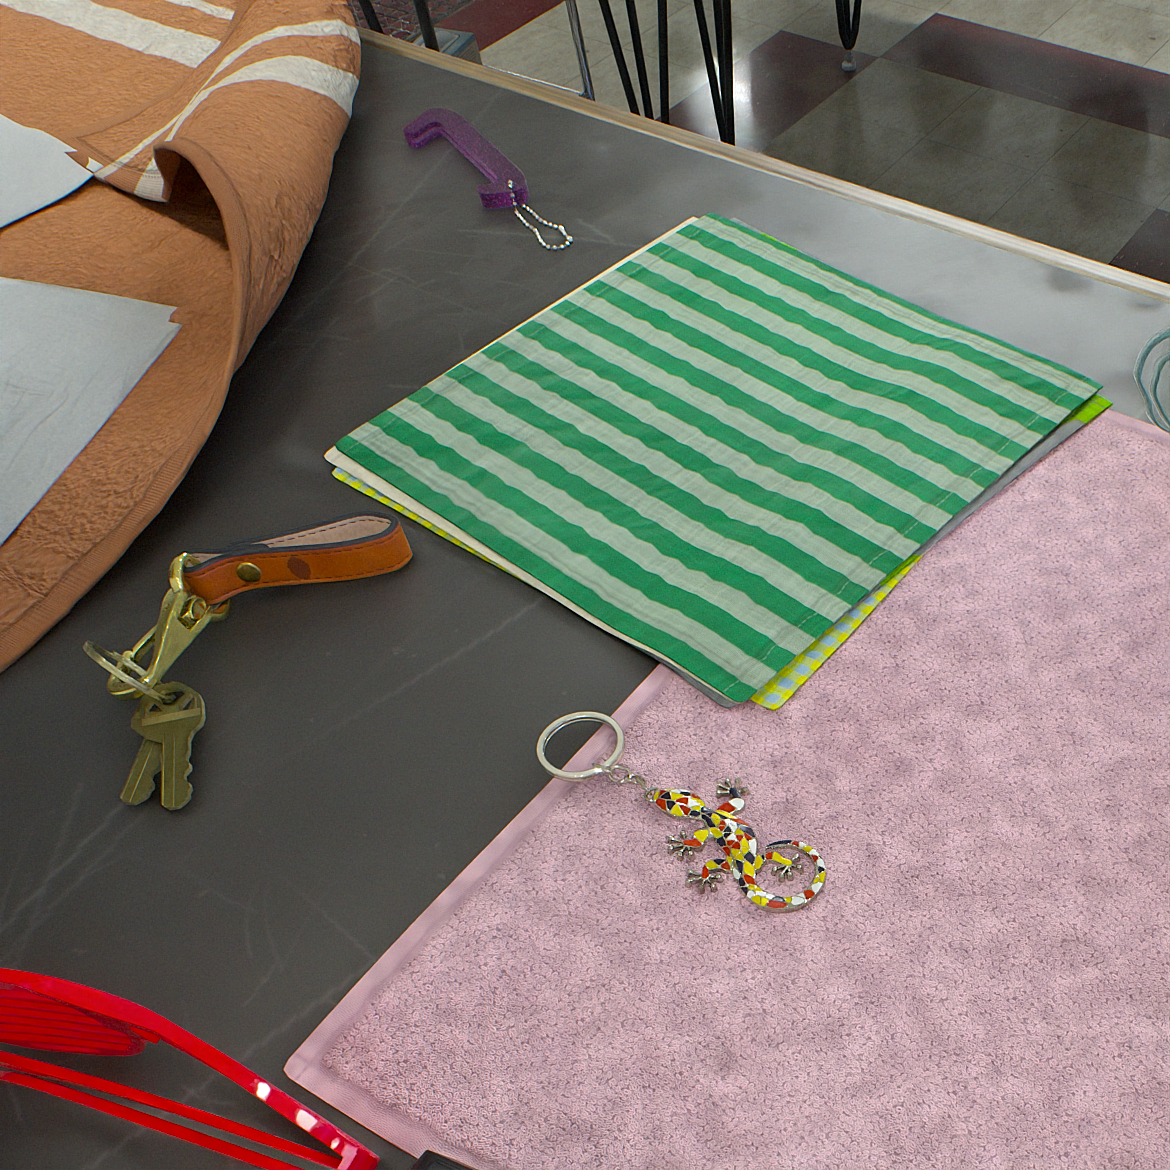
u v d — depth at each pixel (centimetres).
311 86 49.3
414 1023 29.0
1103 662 35.5
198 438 39.0
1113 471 40.3
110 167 50.0
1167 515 39.1
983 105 243.3
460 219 49.6
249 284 40.8
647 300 45.7
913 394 41.8
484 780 33.6
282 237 43.1
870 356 43.7
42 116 53.7
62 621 37.0
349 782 33.6
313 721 34.8
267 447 41.6
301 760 34.0
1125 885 31.2
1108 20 264.5
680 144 53.1
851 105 243.3
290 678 35.7
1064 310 46.1
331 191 50.9
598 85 247.9
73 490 39.6
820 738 33.9
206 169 40.6
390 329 45.4
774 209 50.1
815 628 35.6
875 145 234.4
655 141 53.2
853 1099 27.9
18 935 30.8
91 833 32.6
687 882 30.9
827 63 253.3
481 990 29.5
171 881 31.8
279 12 51.8
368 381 43.6
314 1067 28.4
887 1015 29.1
